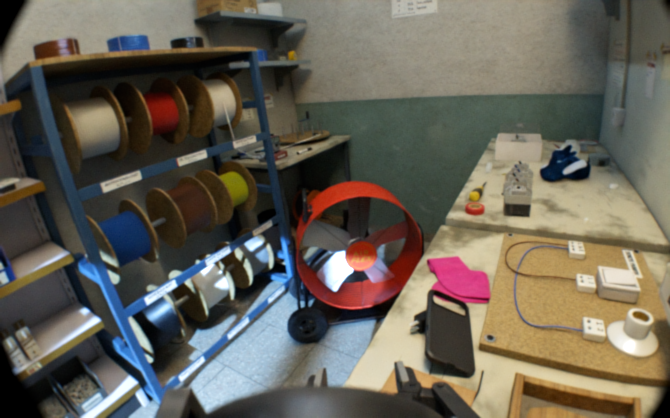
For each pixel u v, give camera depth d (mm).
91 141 1108
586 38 1601
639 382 397
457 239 866
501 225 918
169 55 1275
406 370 248
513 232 907
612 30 1455
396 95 2255
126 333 1161
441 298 648
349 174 2592
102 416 1169
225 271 1706
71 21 1260
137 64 1390
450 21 1918
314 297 1965
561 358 457
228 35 2043
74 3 1253
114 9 1419
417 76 2139
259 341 1722
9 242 1123
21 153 1138
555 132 1849
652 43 893
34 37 1134
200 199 1554
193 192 1549
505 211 960
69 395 1199
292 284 1939
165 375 1528
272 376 1499
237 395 1408
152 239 1335
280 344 1691
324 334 1733
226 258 1913
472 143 2117
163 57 1307
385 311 1858
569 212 941
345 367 1517
